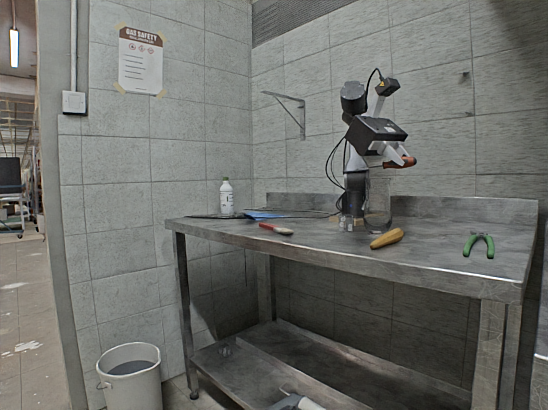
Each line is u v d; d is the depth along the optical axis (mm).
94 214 1197
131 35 1258
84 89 1151
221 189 1372
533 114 835
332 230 890
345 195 1043
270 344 1344
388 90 658
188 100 1487
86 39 1139
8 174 6163
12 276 3057
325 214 1264
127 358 1245
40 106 1042
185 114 1479
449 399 935
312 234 840
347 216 863
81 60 1133
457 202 969
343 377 1082
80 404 1159
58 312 1107
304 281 1579
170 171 1438
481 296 438
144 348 1262
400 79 1135
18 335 1813
